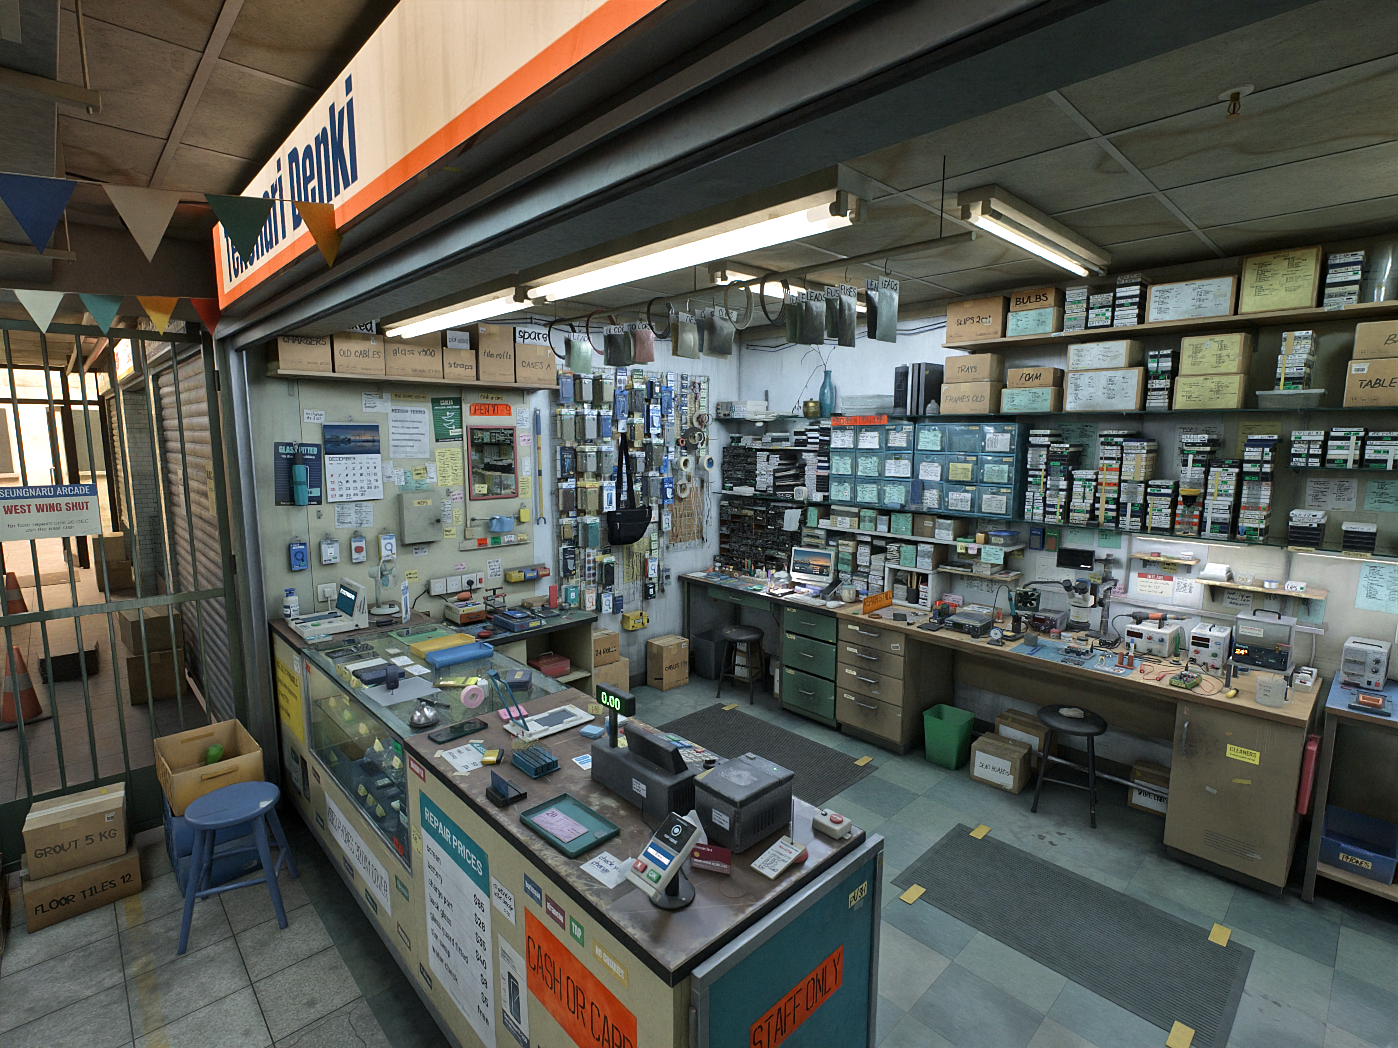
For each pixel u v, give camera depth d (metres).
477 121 1.014
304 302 2.072
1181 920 2.525
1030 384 3.468
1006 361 3.790
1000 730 3.744
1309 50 1.407
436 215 1.278
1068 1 0.533
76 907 2.523
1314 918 2.542
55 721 2.749
